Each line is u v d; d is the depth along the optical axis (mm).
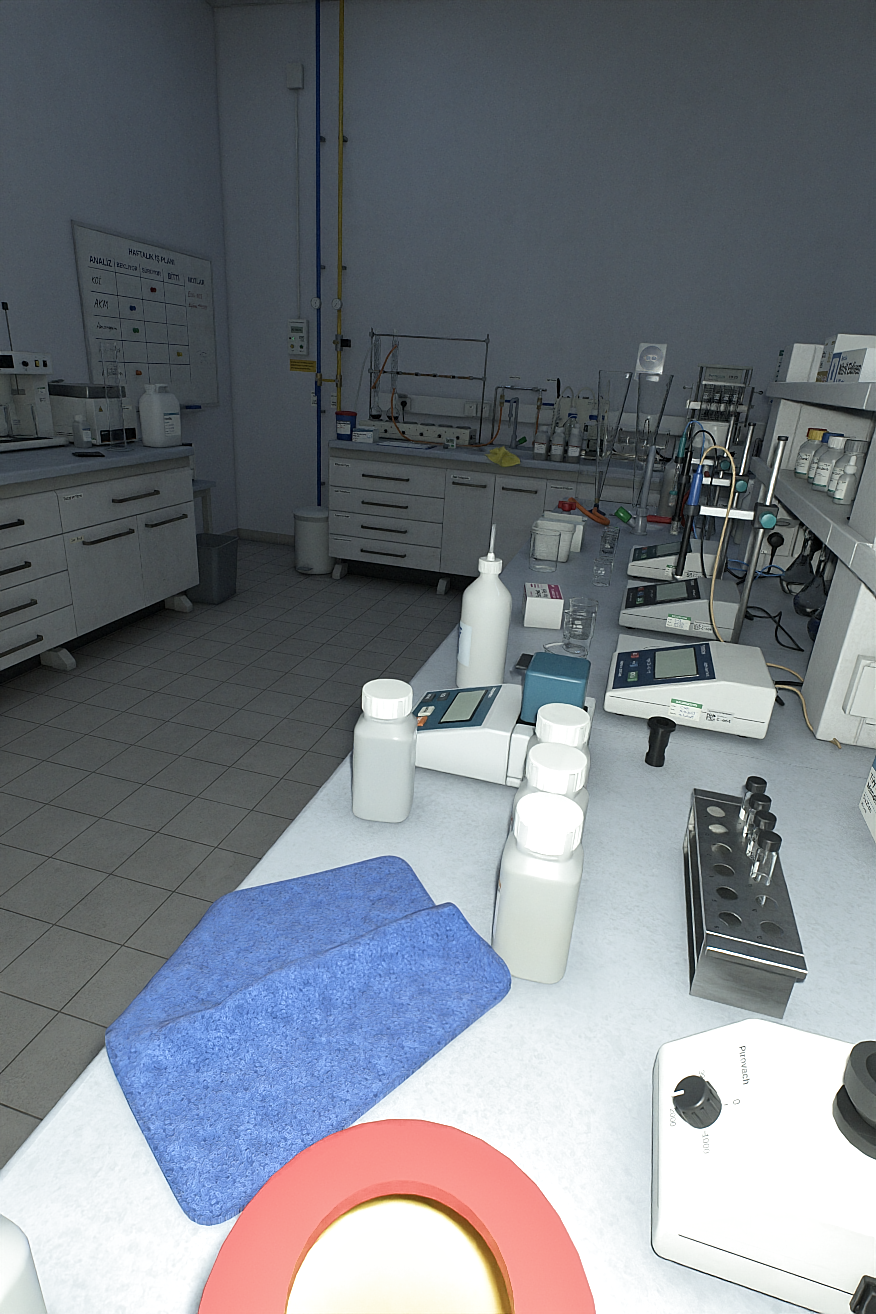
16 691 2889
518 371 4521
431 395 4726
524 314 4395
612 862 714
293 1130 442
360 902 632
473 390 4639
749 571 1140
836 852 753
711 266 4035
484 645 1025
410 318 4592
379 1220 309
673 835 763
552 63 3913
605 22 3787
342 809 769
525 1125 459
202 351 4694
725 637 1324
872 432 1698
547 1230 257
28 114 3225
